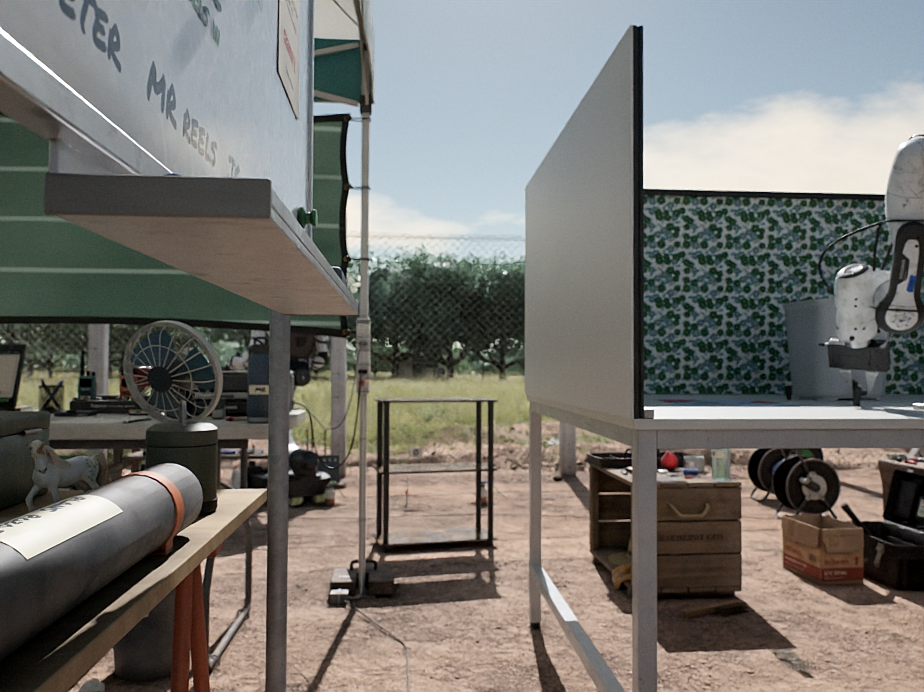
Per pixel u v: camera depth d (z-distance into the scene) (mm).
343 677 2221
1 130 2966
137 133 384
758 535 4143
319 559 3582
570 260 1957
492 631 2617
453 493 5481
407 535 3903
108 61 346
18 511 972
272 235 365
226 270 499
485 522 4460
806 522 3499
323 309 834
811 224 2814
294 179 921
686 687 2165
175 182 314
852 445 1461
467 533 3956
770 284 2795
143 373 5667
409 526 4339
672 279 2767
